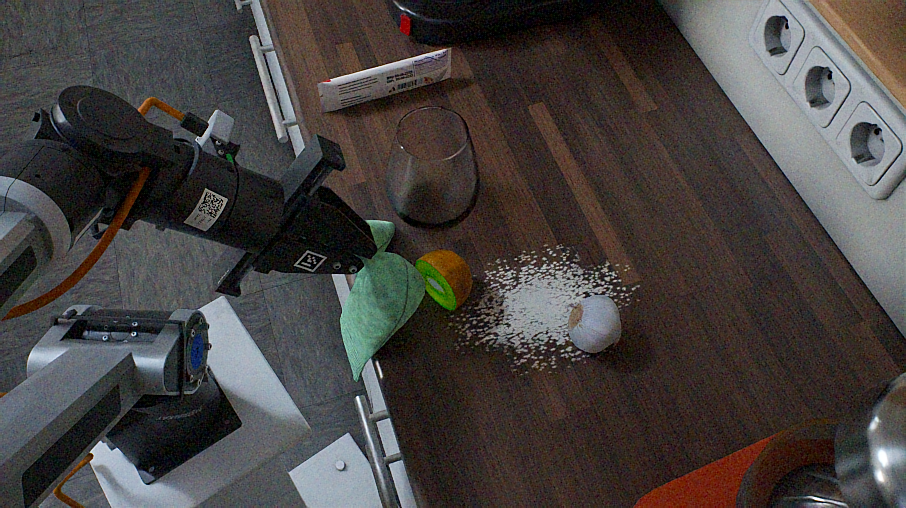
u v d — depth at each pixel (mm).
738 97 822
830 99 702
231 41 2163
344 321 695
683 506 580
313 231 567
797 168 761
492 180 772
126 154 453
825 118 690
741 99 818
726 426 636
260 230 529
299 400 1586
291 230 550
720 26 819
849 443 318
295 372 1620
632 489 606
